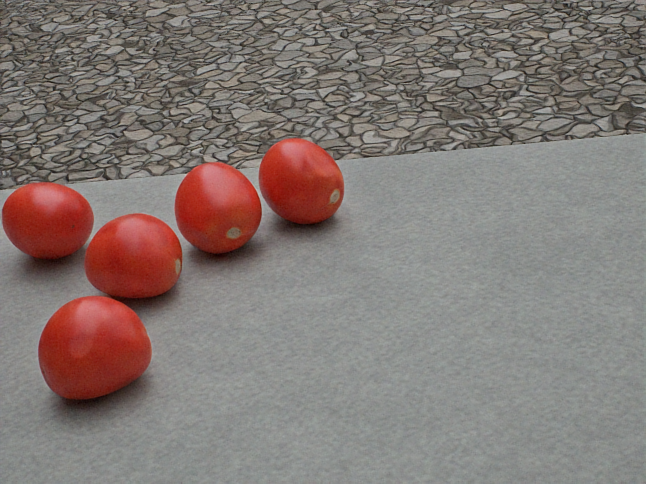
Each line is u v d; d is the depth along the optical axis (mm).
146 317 874
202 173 925
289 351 812
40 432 768
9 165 1150
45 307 905
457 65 1224
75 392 771
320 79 1239
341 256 914
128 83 1302
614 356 760
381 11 1401
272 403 763
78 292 918
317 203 936
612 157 999
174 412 768
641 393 724
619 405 717
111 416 773
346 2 1446
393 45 1298
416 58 1256
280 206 943
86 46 1428
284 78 1255
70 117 1237
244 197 911
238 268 919
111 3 1567
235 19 1444
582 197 946
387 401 750
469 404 736
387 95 1179
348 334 821
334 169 945
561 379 746
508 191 971
